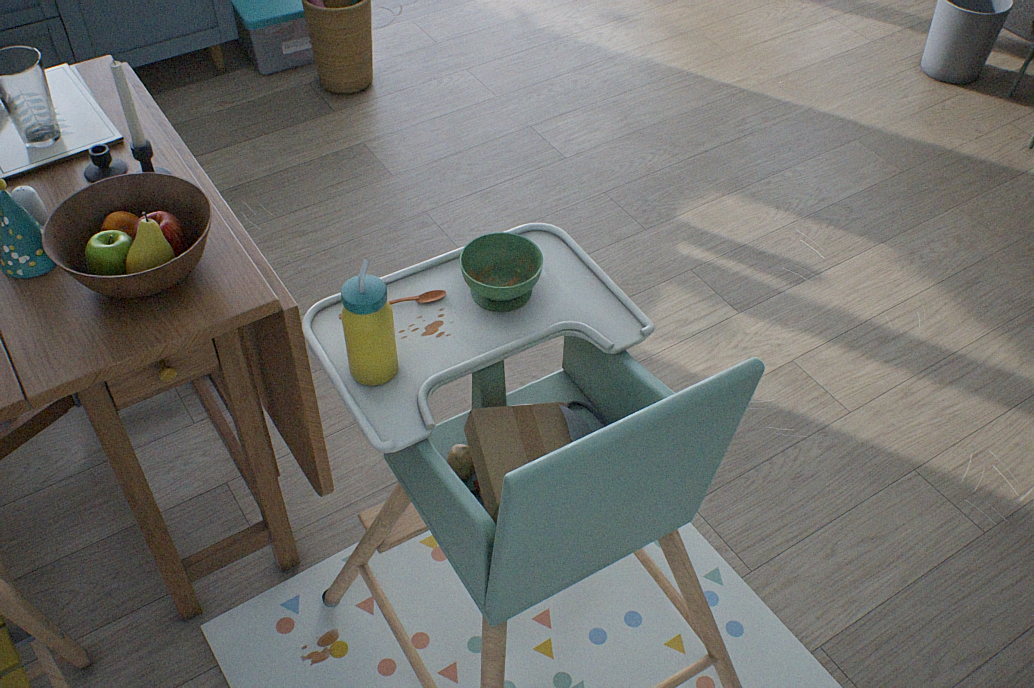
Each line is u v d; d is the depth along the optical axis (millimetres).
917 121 3140
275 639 1907
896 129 3109
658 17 3565
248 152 2976
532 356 2426
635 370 1424
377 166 2938
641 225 2771
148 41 3022
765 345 2463
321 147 2999
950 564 2045
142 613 1943
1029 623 1957
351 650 1894
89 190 1503
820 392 2360
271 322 1605
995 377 2401
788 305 2561
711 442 1256
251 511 2108
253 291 1484
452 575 2007
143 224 1405
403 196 2844
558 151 3003
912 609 1974
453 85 3242
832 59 3387
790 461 2220
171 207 1542
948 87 3278
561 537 1224
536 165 2953
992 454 2241
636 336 1462
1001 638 1934
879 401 2344
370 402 1369
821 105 3194
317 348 1423
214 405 2111
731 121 3125
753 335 2486
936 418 2311
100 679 1851
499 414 1452
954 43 3192
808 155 3008
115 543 2050
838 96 3231
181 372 1521
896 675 1879
